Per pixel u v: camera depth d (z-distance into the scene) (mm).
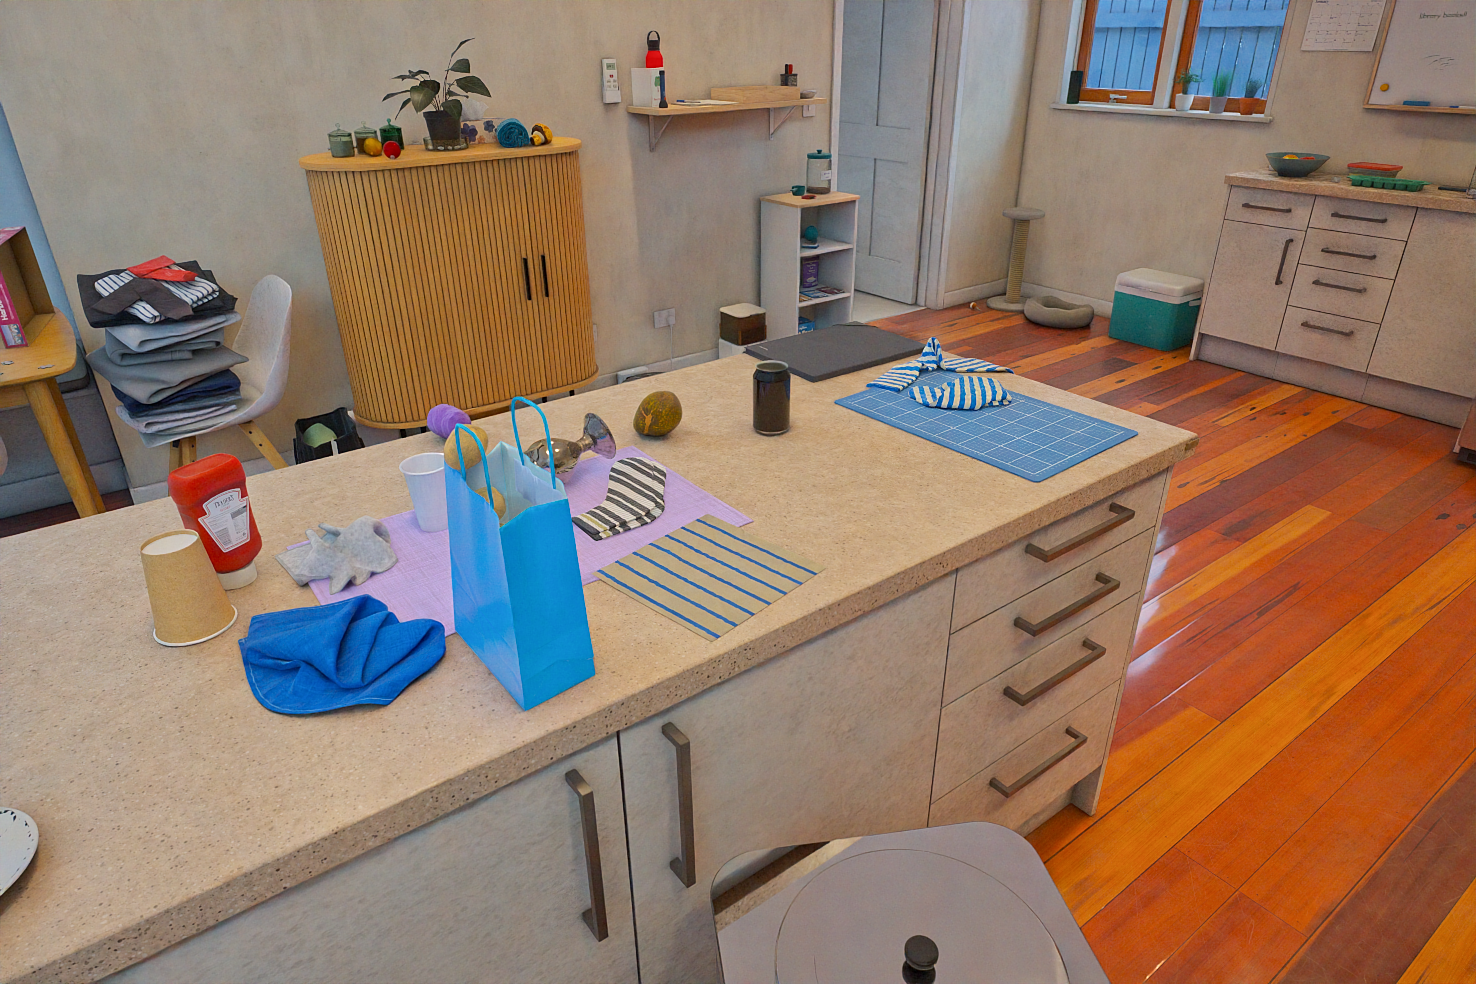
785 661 1154
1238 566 2887
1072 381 4387
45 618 1121
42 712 966
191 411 2836
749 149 4314
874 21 5201
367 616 1093
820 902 984
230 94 3023
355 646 1022
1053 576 1496
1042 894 1026
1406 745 2169
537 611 930
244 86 3038
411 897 926
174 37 2882
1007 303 5530
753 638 1073
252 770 887
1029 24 5132
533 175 3264
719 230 4376
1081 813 1993
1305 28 4146
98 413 3336
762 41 4150
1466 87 3741
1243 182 4180
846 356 1933
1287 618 2633
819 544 1261
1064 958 955
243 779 876
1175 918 1758
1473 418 3428
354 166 2915
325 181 2962
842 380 1840
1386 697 2323
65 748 917
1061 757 1676
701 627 1088
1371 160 4082
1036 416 1653
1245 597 2731
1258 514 3188
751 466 1486
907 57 5113
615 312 4194
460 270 3228
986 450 1524
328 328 3469
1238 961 1676
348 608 1051
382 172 2962
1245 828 1951
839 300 4712
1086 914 1768
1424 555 2933
